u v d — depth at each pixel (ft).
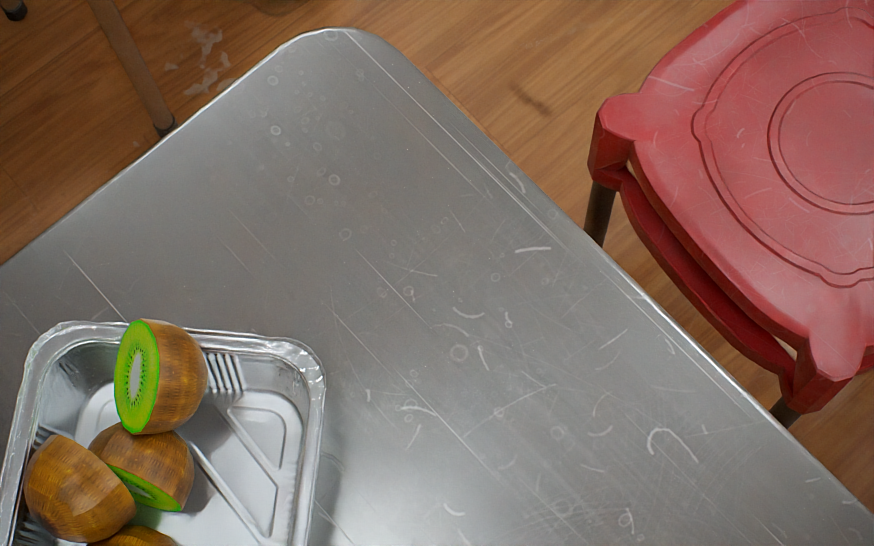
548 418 2.317
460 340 2.366
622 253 5.004
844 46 3.563
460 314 2.382
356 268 2.414
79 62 5.303
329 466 2.295
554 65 5.269
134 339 2.143
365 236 2.434
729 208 3.411
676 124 3.494
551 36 5.311
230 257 2.424
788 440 2.298
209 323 2.383
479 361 2.353
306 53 2.560
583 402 2.326
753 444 2.297
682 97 3.520
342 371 2.351
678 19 5.328
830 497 2.265
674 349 2.355
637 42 5.297
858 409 4.795
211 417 2.326
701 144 3.469
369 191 2.463
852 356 3.275
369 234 2.435
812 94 3.517
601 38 5.305
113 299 2.401
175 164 2.487
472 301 2.390
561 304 2.386
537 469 2.288
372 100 2.525
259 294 2.400
